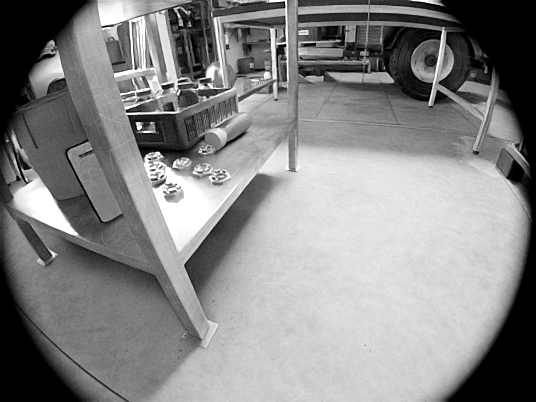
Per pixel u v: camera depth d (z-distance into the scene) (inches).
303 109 79.72
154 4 23.80
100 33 7.58
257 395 15.79
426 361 16.34
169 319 21.16
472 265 23.18
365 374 16.30
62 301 22.80
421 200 33.48
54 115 17.26
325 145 52.41
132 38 62.83
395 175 39.83
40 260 27.72
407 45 75.87
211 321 20.86
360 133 57.54
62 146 18.72
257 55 198.56
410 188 36.25
